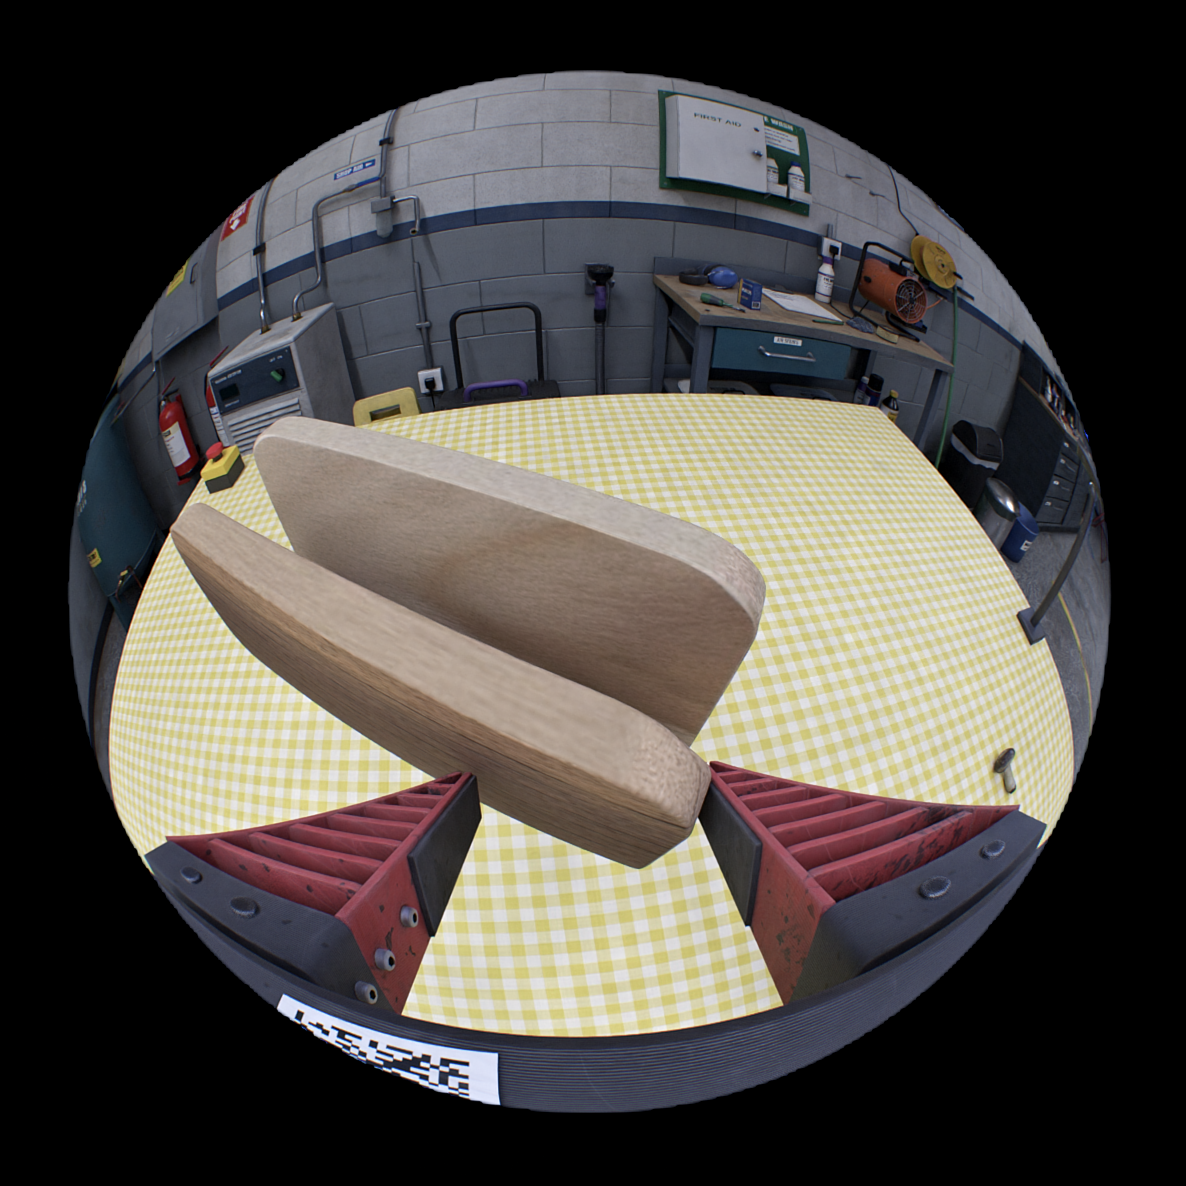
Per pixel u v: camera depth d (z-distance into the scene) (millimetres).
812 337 1113
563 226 1231
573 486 108
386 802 81
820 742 404
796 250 1303
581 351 1618
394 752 142
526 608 133
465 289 1365
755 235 1268
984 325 1390
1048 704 388
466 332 1495
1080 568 1778
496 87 627
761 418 786
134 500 1240
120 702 381
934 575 545
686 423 759
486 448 708
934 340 1548
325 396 1290
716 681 122
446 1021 234
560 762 73
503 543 116
